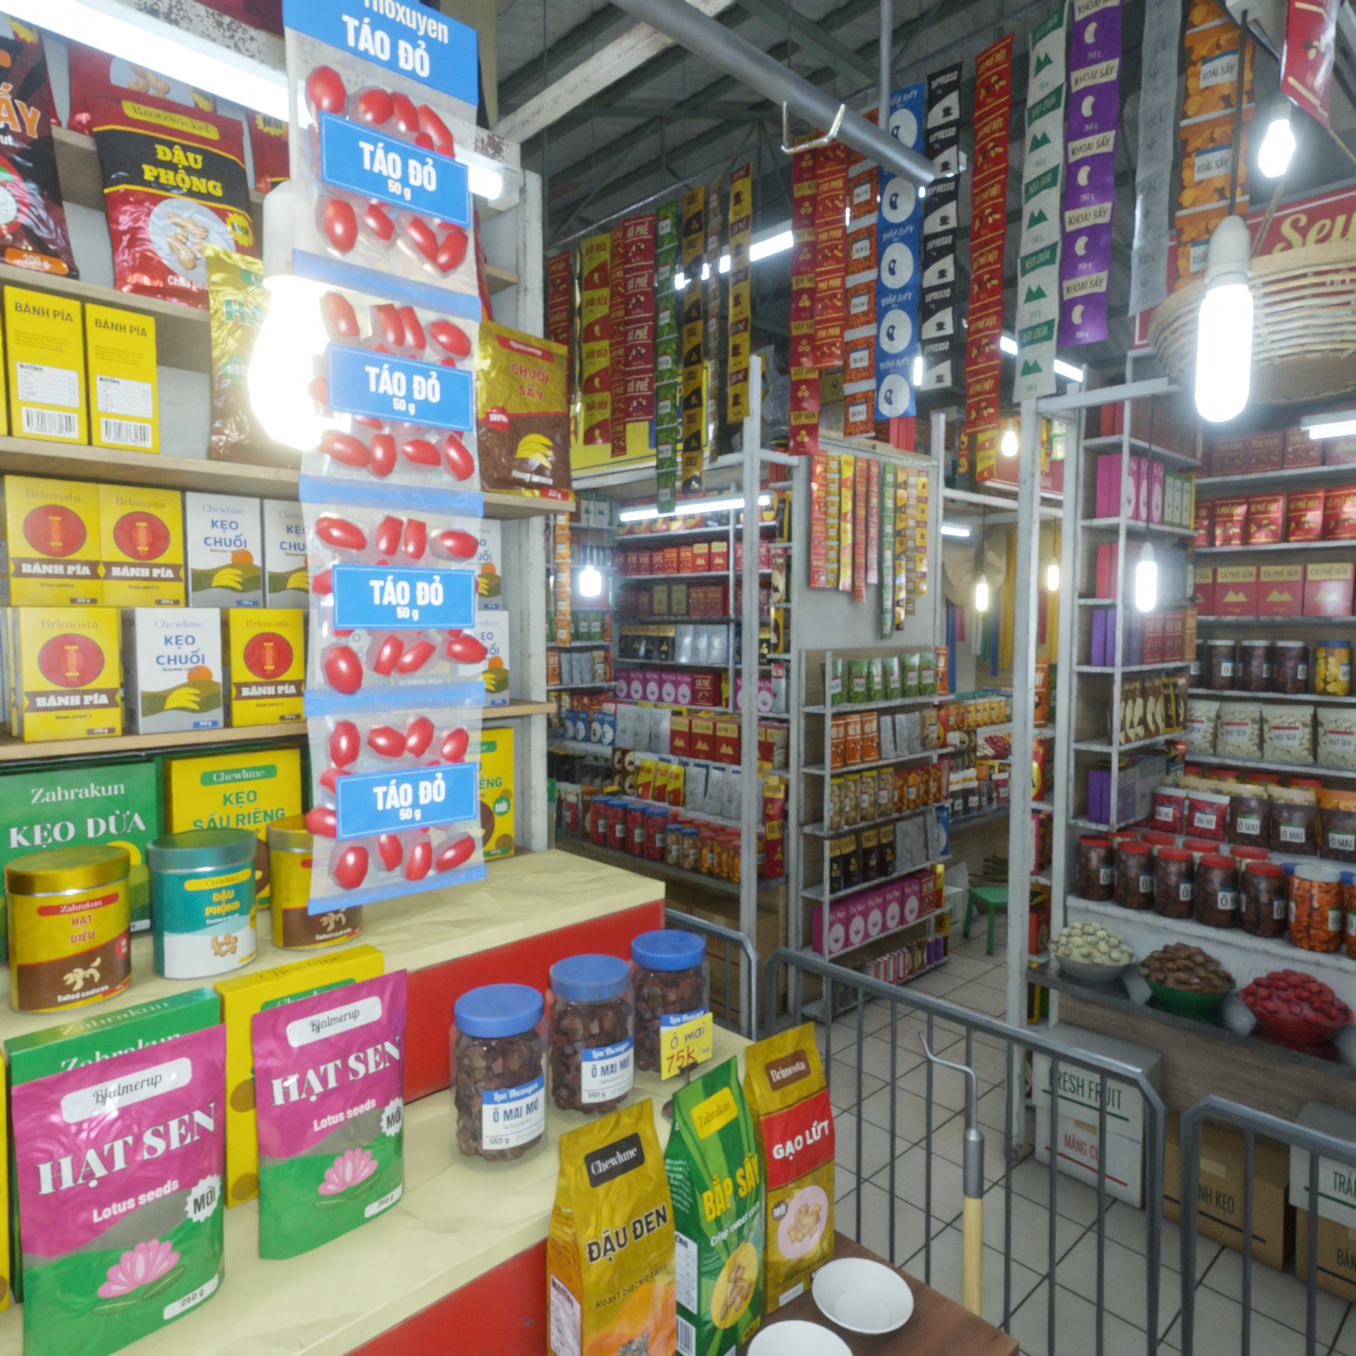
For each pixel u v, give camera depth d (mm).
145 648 1017
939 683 4847
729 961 2605
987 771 6034
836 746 4194
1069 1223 2879
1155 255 1712
